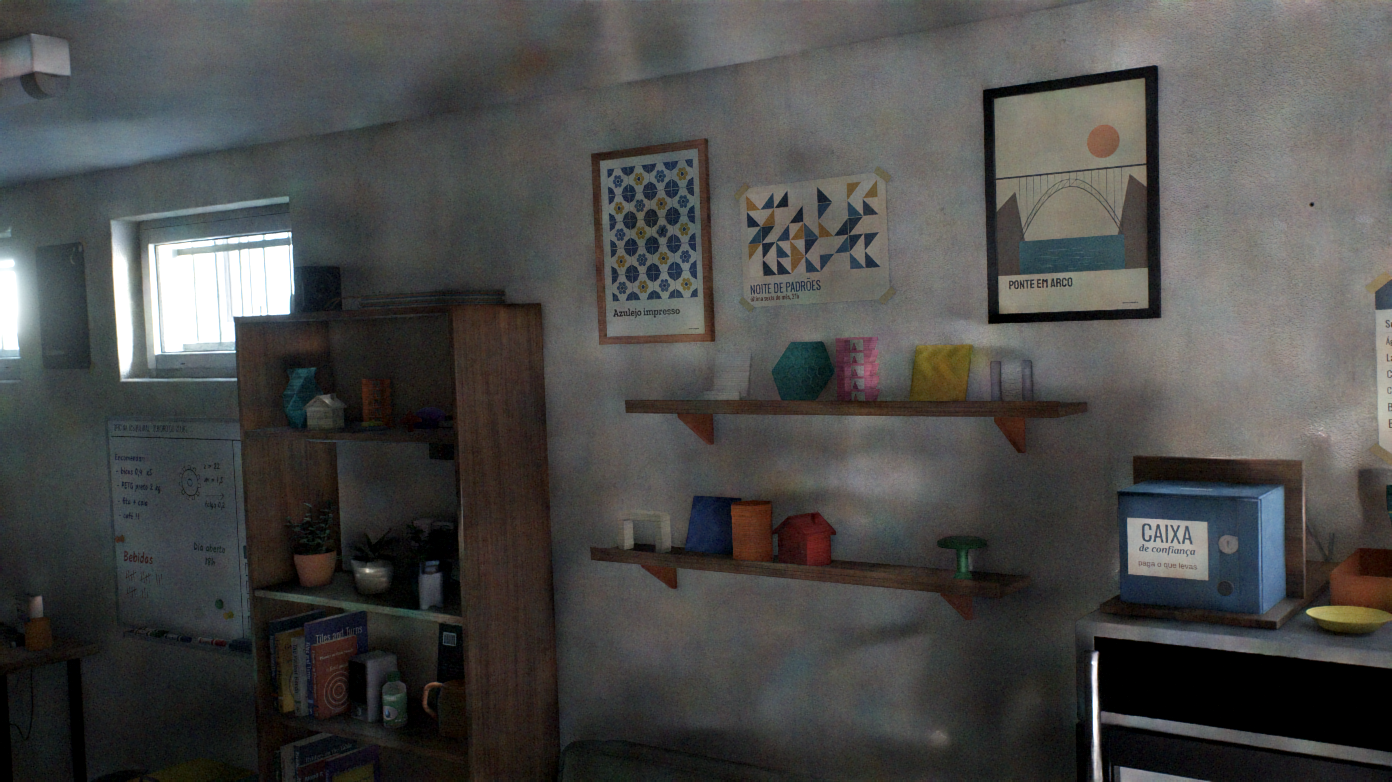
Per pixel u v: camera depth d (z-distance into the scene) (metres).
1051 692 2.672
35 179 4.633
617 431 3.269
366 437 3.319
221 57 2.739
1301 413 2.369
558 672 3.436
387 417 3.507
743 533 2.932
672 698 3.227
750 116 2.986
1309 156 2.334
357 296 3.427
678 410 2.970
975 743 2.775
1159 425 2.513
